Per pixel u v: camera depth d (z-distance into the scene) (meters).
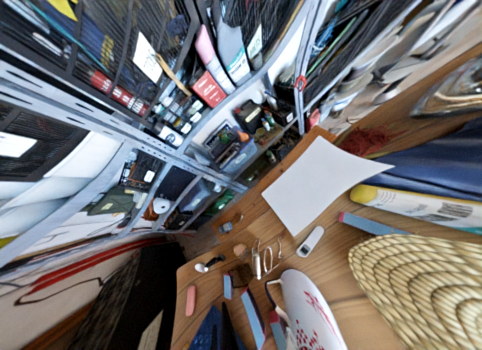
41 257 0.995
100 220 1.005
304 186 0.263
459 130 0.308
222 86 0.478
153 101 0.411
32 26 0.429
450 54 0.919
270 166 1.361
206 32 0.341
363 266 0.247
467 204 0.246
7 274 0.613
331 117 1.096
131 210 0.822
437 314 0.218
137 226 1.351
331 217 0.346
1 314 1.128
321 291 0.312
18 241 0.522
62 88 0.436
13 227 0.512
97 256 1.230
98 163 0.421
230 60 0.402
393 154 0.320
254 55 0.468
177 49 0.362
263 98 1.060
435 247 0.227
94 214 0.690
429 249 0.228
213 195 1.191
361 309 0.287
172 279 1.183
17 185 0.441
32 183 0.450
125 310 0.947
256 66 0.473
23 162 0.385
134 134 0.397
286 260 0.377
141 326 0.959
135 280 1.027
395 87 0.879
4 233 0.514
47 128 0.350
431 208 0.251
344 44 0.757
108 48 0.333
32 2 0.300
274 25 0.484
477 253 0.218
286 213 0.267
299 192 0.266
